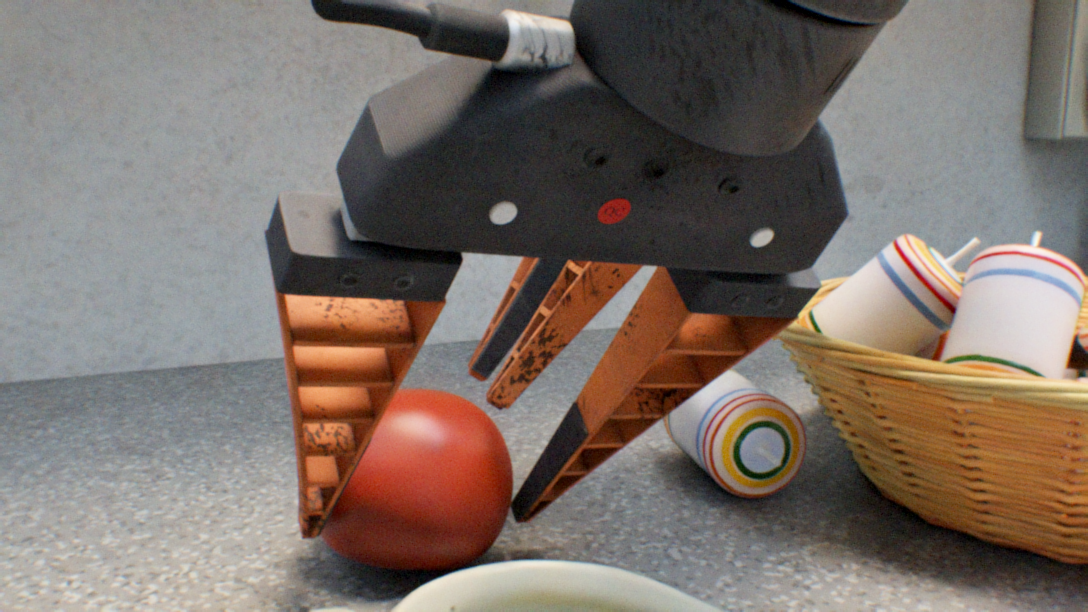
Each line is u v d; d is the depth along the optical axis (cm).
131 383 56.5
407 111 20.1
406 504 30.3
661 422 50.0
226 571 33.0
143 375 58.3
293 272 21.1
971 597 31.7
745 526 37.1
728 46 18.2
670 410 30.7
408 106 20.2
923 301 39.5
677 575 33.0
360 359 25.4
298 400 24.7
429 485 30.6
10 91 55.4
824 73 18.9
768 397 39.3
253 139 61.4
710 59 18.4
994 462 32.8
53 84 56.2
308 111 62.5
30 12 55.2
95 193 58.0
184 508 38.4
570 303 30.5
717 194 22.8
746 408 38.9
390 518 30.3
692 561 34.1
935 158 86.2
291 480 41.5
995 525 34.7
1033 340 35.6
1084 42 86.0
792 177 23.2
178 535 35.9
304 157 62.9
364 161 20.5
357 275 21.7
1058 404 29.6
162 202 59.6
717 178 22.4
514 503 34.1
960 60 85.7
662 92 19.0
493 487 31.9
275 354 64.0
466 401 33.2
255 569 33.2
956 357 36.5
